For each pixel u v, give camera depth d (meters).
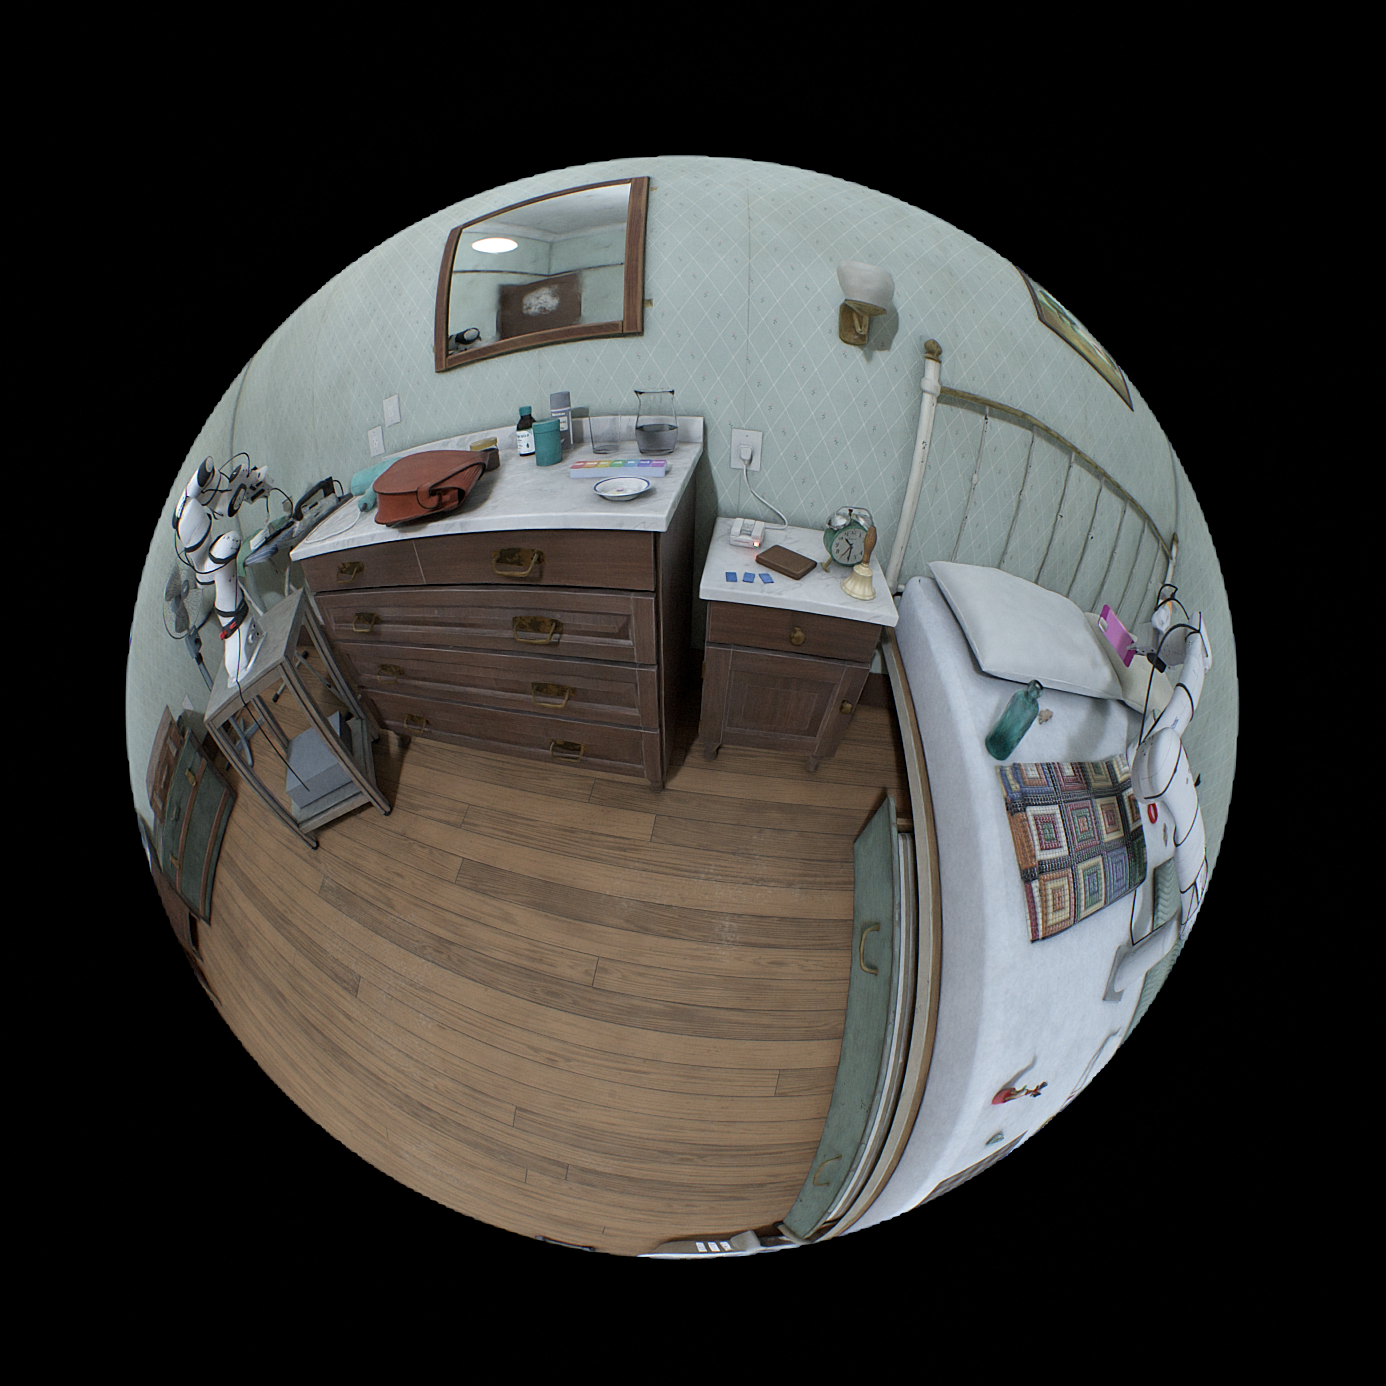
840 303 0.611
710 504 1.138
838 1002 0.906
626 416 0.935
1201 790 0.366
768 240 0.478
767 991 0.945
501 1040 0.807
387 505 0.612
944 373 0.678
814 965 0.986
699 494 1.120
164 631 0.607
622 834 1.252
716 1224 0.318
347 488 1.127
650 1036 0.861
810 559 0.965
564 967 0.979
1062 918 0.414
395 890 1.062
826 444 0.945
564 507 0.682
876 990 0.727
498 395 0.916
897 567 1.099
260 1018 0.438
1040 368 0.483
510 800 1.310
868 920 0.908
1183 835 0.166
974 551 1.052
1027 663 0.711
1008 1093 0.210
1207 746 0.395
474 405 0.936
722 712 1.191
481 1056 0.758
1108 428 0.459
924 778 0.857
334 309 0.370
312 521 0.919
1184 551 0.440
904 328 0.612
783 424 0.928
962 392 0.666
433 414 0.945
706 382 0.870
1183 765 0.192
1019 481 0.828
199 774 0.833
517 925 1.047
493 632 0.908
